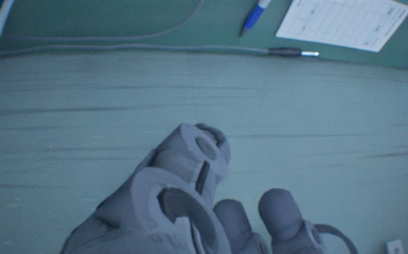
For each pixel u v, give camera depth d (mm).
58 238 298
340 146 409
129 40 392
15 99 361
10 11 317
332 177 385
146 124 376
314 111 428
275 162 381
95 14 348
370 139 424
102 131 363
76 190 325
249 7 369
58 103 369
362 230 357
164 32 385
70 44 381
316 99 439
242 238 131
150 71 413
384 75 496
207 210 62
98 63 406
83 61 404
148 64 418
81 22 354
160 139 370
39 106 363
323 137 411
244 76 435
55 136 349
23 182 317
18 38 350
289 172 378
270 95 427
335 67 478
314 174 382
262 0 352
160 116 384
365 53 460
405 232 364
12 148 332
